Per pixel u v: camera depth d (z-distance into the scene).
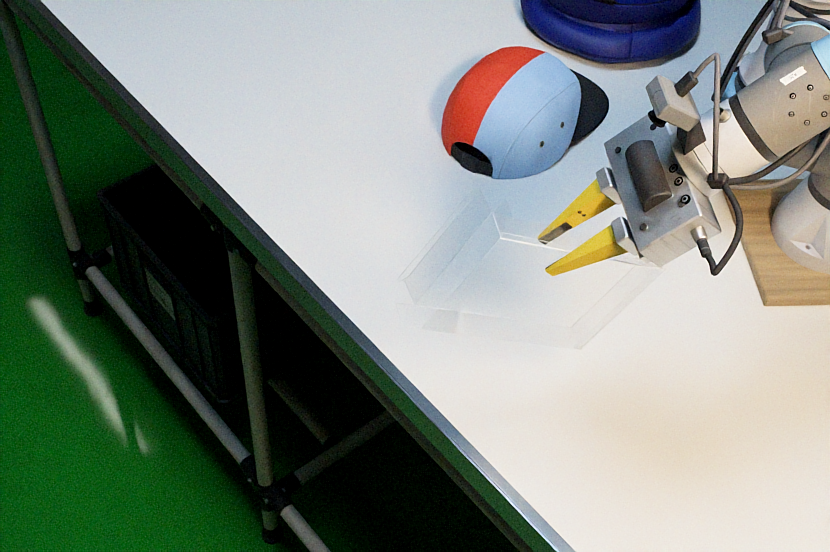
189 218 2.216
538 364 1.168
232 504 2.077
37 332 2.317
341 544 2.037
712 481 1.085
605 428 1.119
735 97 0.843
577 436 1.110
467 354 1.171
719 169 0.846
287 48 1.502
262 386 1.644
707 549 1.035
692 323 1.220
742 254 1.296
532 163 1.345
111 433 2.164
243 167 1.340
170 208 2.158
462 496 2.121
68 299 2.381
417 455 2.176
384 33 1.539
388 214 1.302
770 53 0.895
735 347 1.201
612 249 0.901
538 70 1.354
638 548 1.031
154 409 2.208
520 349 1.180
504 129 1.315
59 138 2.718
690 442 1.114
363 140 1.387
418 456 2.175
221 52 1.487
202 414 1.971
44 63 2.907
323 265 1.242
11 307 2.357
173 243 2.233
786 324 1.228
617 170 0.913
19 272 2.423
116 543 2.009
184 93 1.425
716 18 1.616
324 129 1.396
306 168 1.346
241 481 2.111
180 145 1.358
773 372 1.181
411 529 2.067
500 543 2.060
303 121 1.404
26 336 2.308
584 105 1.446
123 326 2.342
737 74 1.177
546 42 1.550
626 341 1.197
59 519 2.034
